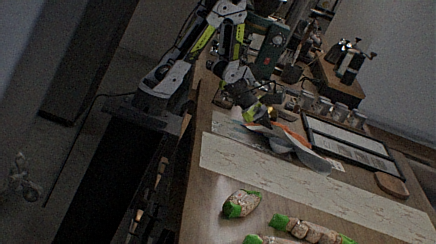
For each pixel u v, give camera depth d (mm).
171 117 3415
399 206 3448
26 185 4761
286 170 3354
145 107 3353
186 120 4772
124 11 5996
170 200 3508
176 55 3337
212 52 4923
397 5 5520
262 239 2583
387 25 5548
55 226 4779
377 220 3206
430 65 5595
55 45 678
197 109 3677
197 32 3334
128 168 3317
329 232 2803
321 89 4991
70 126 6228
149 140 3303
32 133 5860
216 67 3428
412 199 3603
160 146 4943
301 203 3088
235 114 3806
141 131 3281
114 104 3311
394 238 3105
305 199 3135
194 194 2813
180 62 3287
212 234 2583
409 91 5634
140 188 4998
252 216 2820
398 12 5529
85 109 6553
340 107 4529
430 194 6394
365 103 5656
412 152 9015
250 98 3467
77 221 3370
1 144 620
